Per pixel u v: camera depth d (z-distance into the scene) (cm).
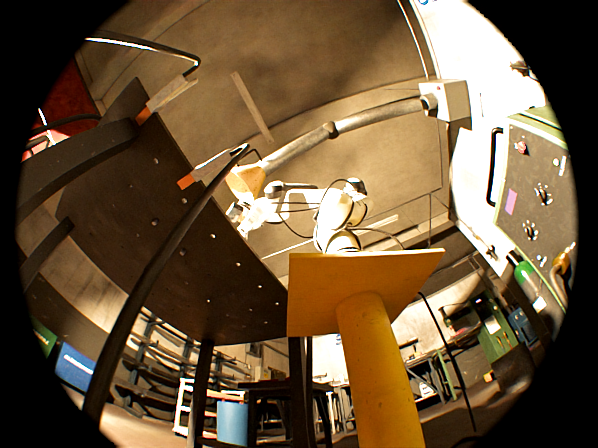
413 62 240.4
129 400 130.0
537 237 27.8
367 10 184.3
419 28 191.4
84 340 123.7
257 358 473.6
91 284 170.1
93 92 183.9
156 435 71.4
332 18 200.6
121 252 55.0
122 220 47.0
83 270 163.7
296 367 68.9
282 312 78.8
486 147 102.5
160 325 245.1
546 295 50.6
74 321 121.7
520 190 32.0
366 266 34.5
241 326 86.6
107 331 165.2
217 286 66.5
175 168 40.0
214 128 312.6
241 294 69.7
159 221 48.4
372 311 35.5
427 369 231.1
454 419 65.8
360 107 274.7
